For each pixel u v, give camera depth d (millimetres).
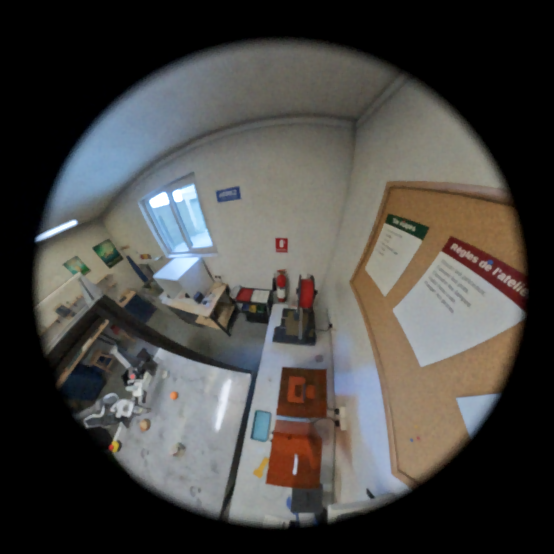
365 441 197
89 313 52
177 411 466
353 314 620
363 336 479
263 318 1886
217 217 954
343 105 227
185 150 488
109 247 1147
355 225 624
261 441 368
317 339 923
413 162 156
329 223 883
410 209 220
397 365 234
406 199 225
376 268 427
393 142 188
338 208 779
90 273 831
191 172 658
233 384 709
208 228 1096
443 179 98
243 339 1742
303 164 593
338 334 789
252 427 436
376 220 393
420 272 213
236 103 235
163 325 1801
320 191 714
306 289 500
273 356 830
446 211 115
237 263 1348
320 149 499
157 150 380
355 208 599
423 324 185
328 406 525
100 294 72
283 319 1011
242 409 571
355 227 627
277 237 1054
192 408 514
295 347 882
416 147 124
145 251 1382
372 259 457
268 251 1179
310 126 397
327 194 720
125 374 761
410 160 162
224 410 550
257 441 374
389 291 343
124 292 1530
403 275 278
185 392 594
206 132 413
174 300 1360
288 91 189
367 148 334
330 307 1068
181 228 1105
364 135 314
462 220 85
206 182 714
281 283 1317
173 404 497
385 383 251
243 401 617
